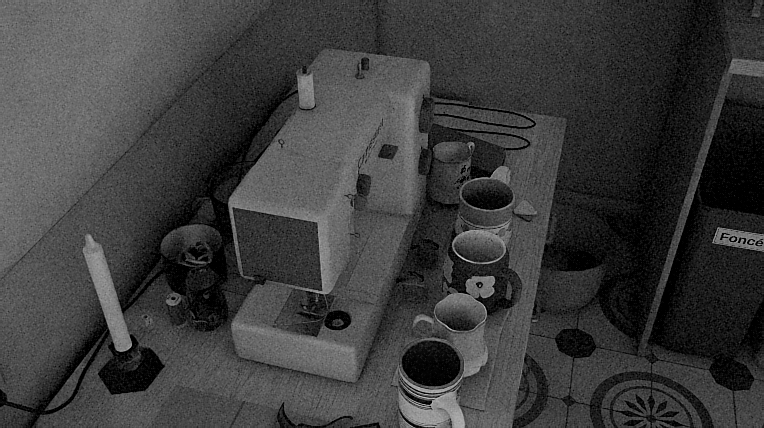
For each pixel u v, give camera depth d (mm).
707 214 1749
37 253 954
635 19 2102
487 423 974
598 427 1856
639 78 2202
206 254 1027
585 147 2388
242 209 873
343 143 963
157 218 1229
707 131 1592
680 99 2043
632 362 2017
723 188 2242
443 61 2344
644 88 2216
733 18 1587
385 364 1051
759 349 1979
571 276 2056
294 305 1037
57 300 1010
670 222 1847
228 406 994
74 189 980
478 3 2199
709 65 1682
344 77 1100
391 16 2300
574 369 1999
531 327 2118
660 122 2267
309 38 1769
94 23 771
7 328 923
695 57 1907
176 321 1099
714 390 1944
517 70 2293
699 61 1832
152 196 1202
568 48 2206
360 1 2113
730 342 1971
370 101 1046
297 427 941
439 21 2267
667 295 2016
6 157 741
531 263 1214
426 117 1114
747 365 2008
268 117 1609
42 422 978
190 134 1289
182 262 1040
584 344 2068
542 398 1926
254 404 996
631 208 2465
